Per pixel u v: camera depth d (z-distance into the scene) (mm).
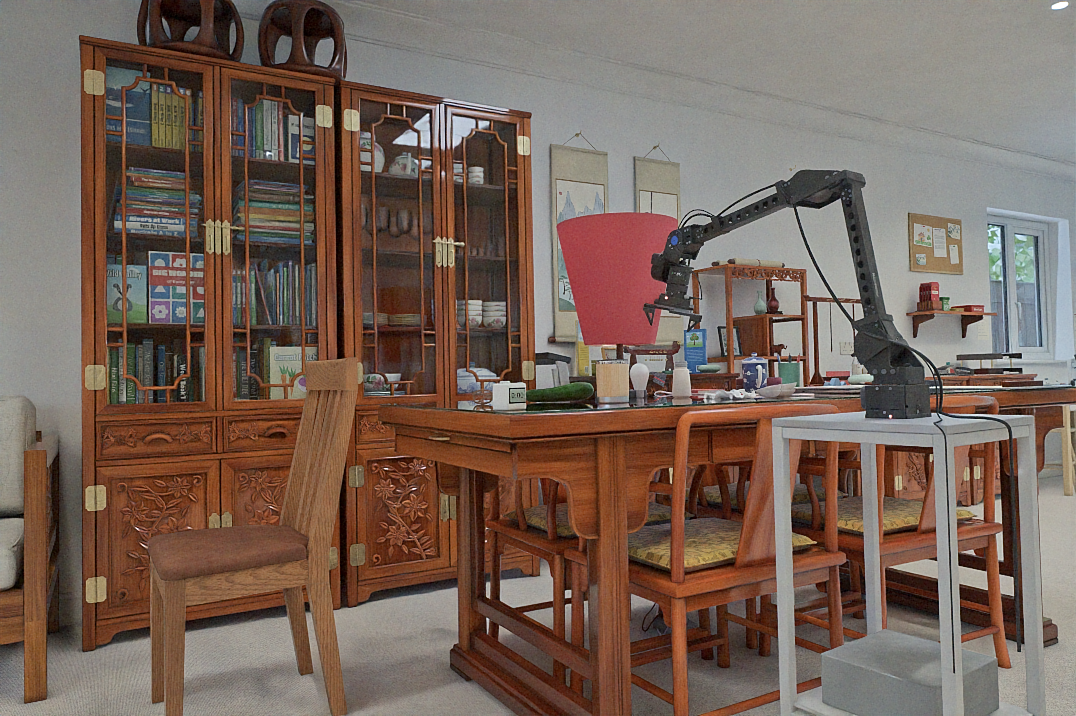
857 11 3658
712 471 3052
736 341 4444
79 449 2973
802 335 4528
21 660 2551
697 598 1774
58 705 2185
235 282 2939
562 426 1622
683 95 4503
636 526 1756
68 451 2955
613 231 2358
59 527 2931
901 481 4678
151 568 2176
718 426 1844
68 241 2980
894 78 4511
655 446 1791
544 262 4027
